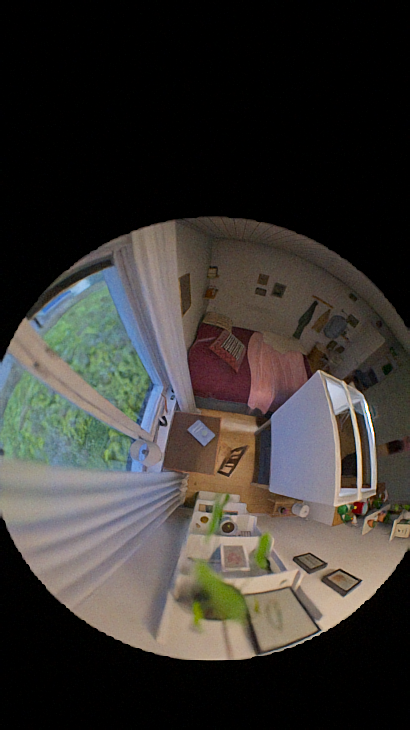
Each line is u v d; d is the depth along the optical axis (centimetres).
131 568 39.3
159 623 12.6
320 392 67.1
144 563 47.2
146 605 19.7
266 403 164.9
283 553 68.8
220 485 192.4
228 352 143.0
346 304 92.7
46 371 17.5
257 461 203.6
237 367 154.5
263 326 249.0
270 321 229.2
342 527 88.1
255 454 206.2
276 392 157.1
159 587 32.7
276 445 127.5
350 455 175.8
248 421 219.2
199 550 64.9
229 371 156.0
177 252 33.0
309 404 79.4
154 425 129.0
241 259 91.8
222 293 179.7
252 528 100.3
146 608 18.2
